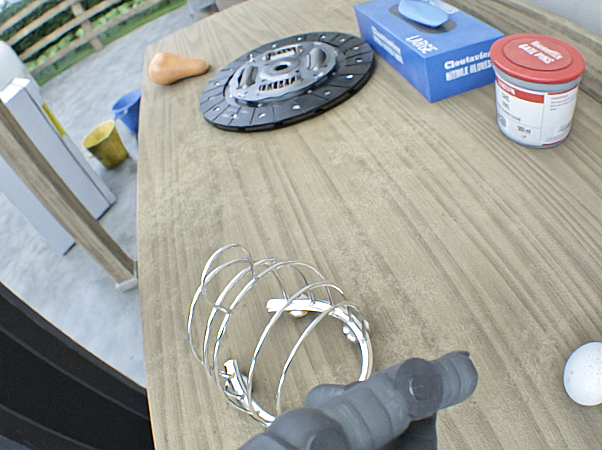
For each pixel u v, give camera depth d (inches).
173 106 26.65
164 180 20.84
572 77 11.74
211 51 31.80
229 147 20.94
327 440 4.02
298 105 20.56
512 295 11.32
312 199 16.59
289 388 11.66
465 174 15.04
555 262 11.46
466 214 13.83
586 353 8.05
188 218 18.17
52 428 22.07
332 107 20.30
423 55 16.88
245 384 11.68
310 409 4.42
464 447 8.99
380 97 20.02
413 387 4.86
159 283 16.06
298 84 21.53
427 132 17.26
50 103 162.48
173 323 14.52
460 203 14.22
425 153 16.43
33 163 46.24
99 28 184.55
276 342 12.83
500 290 11.57
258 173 18.75
